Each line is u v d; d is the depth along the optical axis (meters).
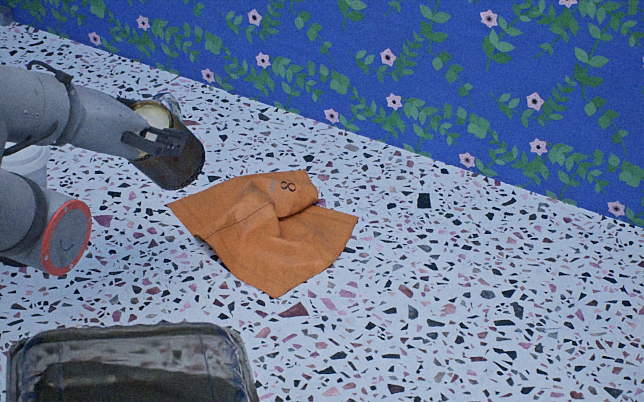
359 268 1.599
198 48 1.962
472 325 1.514
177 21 1.956
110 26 2.035
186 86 1.984
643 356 1.483
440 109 1.786
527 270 1.617
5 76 1.190
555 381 1.436
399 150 1.854
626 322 1.536
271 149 1.836
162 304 1.514
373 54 1.797
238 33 1.905
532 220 1.716
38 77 1.233
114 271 1.565
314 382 1.411
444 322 1.516
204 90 1.976
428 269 1.606
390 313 1.525
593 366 1.463
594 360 1.472
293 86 1.903
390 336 1.488
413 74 1.779
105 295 1.523
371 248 1.638
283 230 1.657
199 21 1.933
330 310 1.523
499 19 1.663
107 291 1.530
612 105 1.643
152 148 1.311
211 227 1.609
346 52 1.819
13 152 1.215
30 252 1.139
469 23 1.690
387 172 1.800
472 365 1.452
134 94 1.952
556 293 1.578
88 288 1.533
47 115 1.229
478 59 1.711
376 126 1.861
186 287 1.545
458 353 1.469
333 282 1.571
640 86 1.608
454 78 1.747
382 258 1.621
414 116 1.816
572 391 1.423
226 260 1.582
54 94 1.237
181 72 2.007
